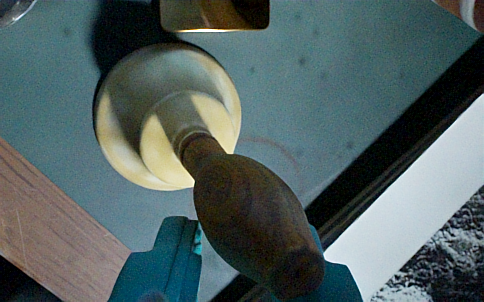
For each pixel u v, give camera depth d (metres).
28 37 0.195
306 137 0.254
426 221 0.280
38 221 0.219
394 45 0.256
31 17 0.193
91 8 0.200
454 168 0.273
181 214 0.242
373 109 0.264
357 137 0.266
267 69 0.235
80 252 0.231
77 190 0.221
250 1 0.212
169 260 0.090
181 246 0.098
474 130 0.268
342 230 0.262
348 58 0.249
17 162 0.208
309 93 0.247
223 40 0.223
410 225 0.276
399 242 0.277
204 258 0.255
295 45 0.237
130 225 0.235
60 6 0.196
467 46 0.273
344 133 0.262
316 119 0.253
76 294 0.236
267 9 0.216
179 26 0.204
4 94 0.198
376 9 0.246
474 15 0.197
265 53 0.232
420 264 0.290
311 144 0.257
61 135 0.211
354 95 0.257
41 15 0.194
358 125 0.264
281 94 0.242
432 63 0.268
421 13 0.256
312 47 0.240
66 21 0.198
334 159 0.265
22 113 0.203
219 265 0.259
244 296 0.266
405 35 0.257
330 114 0.255
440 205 0.280
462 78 0.279
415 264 0.288
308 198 0.267
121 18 0.205
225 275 0.263
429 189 0.271
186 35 0.217
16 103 0.201
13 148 0.206
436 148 0.259
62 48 0.201
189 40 0.218
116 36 0.207
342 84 0.252
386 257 0.277
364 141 0.268
